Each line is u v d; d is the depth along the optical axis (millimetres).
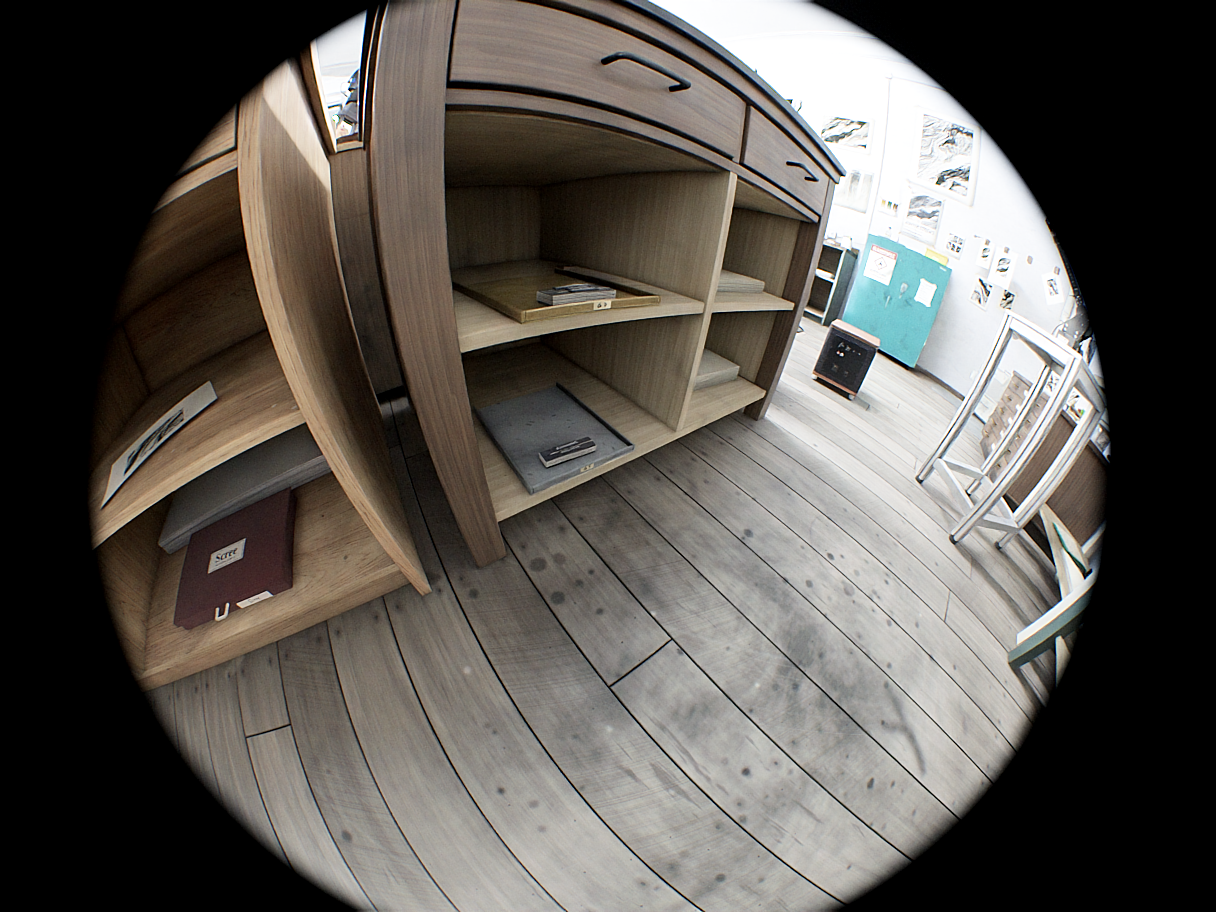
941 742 234
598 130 252
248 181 85
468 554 601
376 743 301
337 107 527
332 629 427
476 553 544
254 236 120
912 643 431
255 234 120
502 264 818
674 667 459
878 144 1377
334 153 385
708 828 247
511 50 126
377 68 84
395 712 350
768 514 727
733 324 976
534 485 565
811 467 879
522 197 750
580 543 643
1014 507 698
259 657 330
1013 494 693
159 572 253
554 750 349
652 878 186
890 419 1232
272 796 144
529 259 904
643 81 201
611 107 219
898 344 2104
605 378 892
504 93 165
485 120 201
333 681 357
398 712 351
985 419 1553
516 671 441
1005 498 746
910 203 1524
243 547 353
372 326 816
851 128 1474
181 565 297
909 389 1698
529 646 476
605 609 538
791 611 531
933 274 1514
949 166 901
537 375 918
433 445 370
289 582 359
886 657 423
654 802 288
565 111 207
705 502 749
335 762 251
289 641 380
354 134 409
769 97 257
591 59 161
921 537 663
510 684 423
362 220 596
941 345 1962
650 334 686
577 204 677
